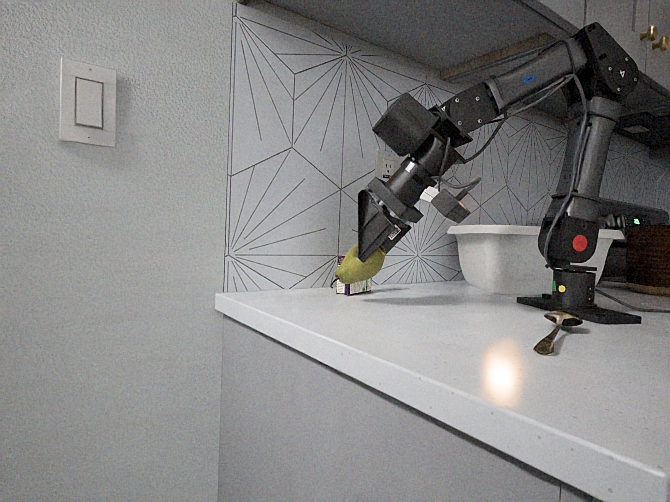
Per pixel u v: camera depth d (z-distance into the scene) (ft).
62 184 1.941
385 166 3.059
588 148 2.137
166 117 2.192
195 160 2.291
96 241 2.034
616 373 1.200
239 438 2.208
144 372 2.195
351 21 2.661
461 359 1.276
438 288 3.039
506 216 4.038
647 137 5.550
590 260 2.802
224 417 2.386
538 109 4.279
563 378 1.137
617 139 5.418
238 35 2.381
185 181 2.266
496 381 1.090
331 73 2.766
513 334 1.646
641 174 5.949
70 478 2.022
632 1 3.007
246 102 2.430
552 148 4.482
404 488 1.224
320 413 1.588
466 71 3.222
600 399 0.994
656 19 3.231
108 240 2.064
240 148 2.423
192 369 2.342
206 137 2.320
